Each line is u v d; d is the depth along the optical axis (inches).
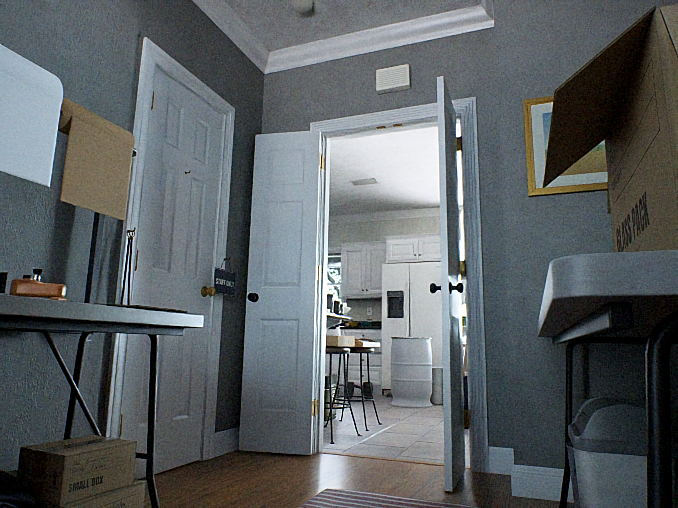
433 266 251.32
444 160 96.83
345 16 122.00
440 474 98.30
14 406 68.16
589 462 53.11
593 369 84.07
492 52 116.81
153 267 95.80
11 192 69.36
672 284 18.49
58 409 74.53
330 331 274.22
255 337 119.77
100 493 55.44
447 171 98.37
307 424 113.35
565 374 85.52
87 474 54.13
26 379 70.03
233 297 120.50
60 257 76.26
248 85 132.17
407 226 294.78
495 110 113.99
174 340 99.87
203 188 112.00
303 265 120.77
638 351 82.09
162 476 92.45
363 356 264.62
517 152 95.57
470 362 105.25
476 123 114.38
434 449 122.67
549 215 91.28
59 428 74.51
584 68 23.99
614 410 52.77
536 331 88.50
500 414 101.85
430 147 201.27
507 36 100.58
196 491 83.62
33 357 71.21
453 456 88.01
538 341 88.08
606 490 52.08
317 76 133.99
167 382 97.31
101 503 54.99
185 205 105.27
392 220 298.99
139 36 94.64
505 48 100.27
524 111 95.50
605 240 87.03
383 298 258.00
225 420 114.75
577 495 67.01
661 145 23.29
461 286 92.31
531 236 91.79
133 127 92.10
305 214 123.18
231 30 123.76
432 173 231.31
